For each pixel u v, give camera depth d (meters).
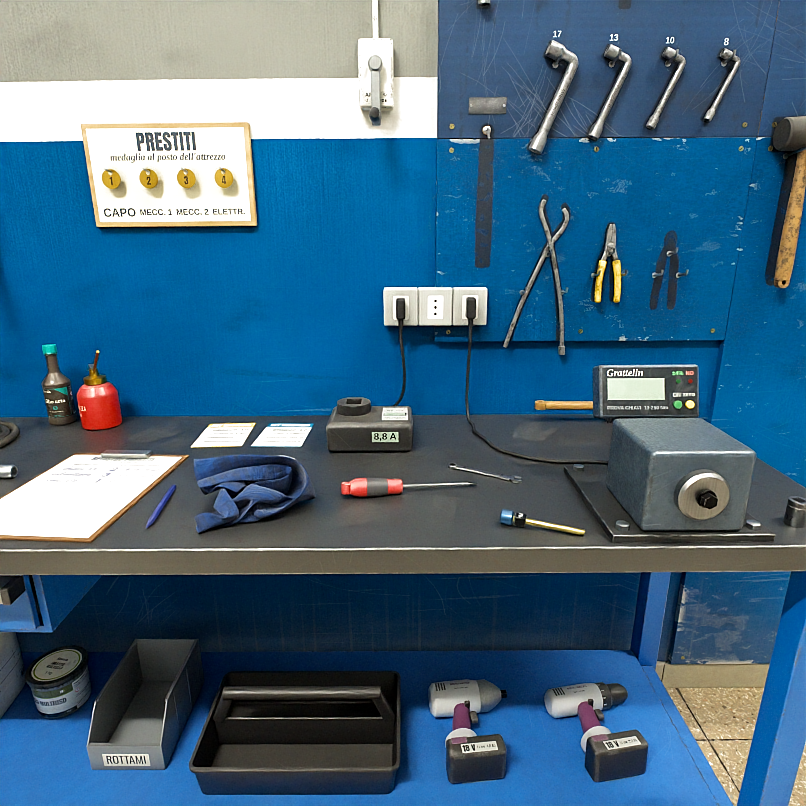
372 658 1.420
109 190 1.162
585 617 1.487
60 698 1.232
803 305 1.226
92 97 1.124
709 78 1.097
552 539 0.765
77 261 1.218
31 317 1.254
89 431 1.200
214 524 0.788
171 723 1.156
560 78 1.097
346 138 1.146
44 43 1.096
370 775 1.049
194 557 0.750
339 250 1.211
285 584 1.458
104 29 1.089
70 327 1.261
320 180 1.169
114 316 1.253
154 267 1.222
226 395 1.307
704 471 0.721
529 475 0.968
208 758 1.122
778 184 1.154
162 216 1.177
